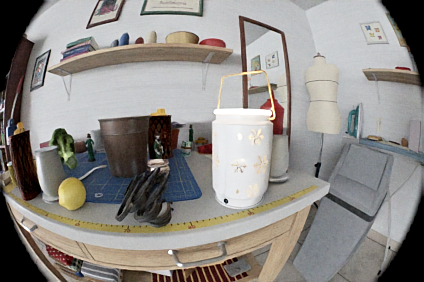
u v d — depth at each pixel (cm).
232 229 19.8
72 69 49.9
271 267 35.7
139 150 35.9
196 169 44.1
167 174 29.6
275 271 35.6
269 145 23.1
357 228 29.4
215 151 25.0
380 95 53.6
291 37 100.6
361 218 29.1
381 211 44.8
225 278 43.6
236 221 20.7
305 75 103.4
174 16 70.9
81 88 60.4
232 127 21.8
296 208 24.4
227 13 80.7
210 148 65.8
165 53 64.5
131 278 35.8
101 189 26.2
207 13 76.8
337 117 81.0
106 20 54.3
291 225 31.2
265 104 42.6
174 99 80.8
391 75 30.4
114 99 69.6
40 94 44.5
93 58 48.9
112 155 32.1
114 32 60.6
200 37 78.9
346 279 25.6
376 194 26.4
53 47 40.5
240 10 83.0
